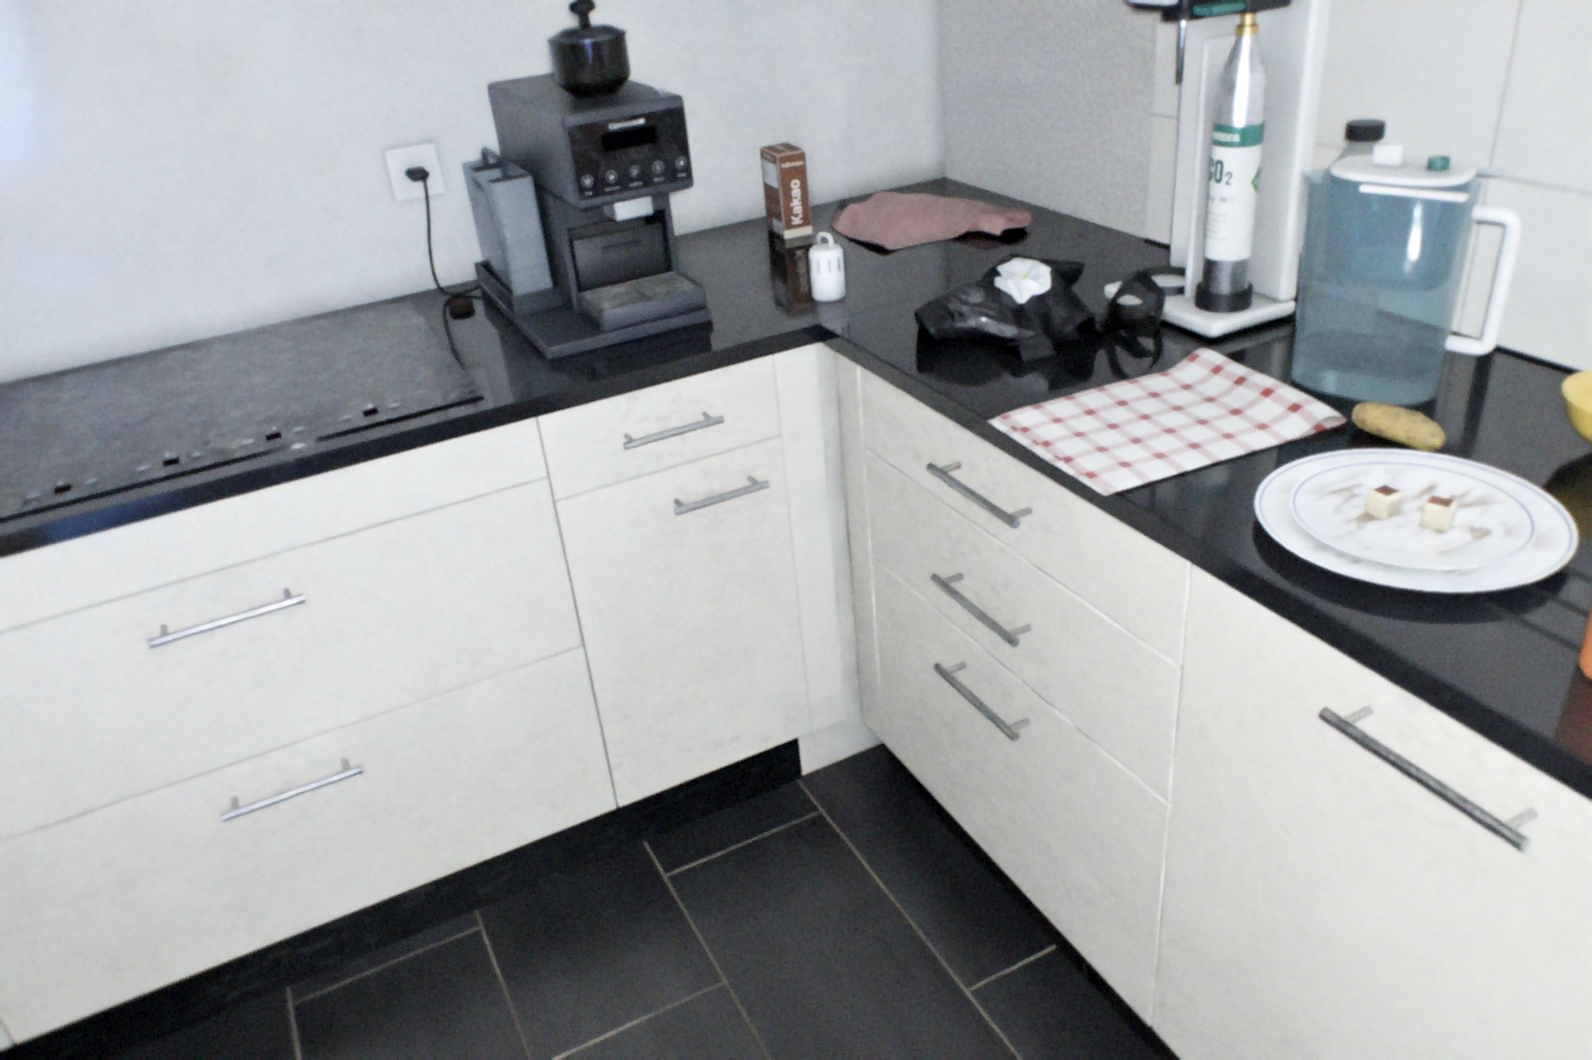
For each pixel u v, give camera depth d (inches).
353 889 72.42
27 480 60.00
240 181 75.35
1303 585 42.22
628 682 75.36
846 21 88.92
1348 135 56.11
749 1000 72.04
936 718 73.48
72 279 73.41
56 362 74.82
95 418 66.72
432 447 63.53
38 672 59.16
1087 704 57.56
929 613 70.13
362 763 69.25
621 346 69.74
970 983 71.69
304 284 79.46
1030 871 68.08
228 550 60.92
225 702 64.08
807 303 73.47
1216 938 53.57
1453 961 41.28
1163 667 51.28
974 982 71.73
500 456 65.45
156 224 74.23
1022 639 61.32
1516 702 35.86
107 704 61.31
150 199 73.55
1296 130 59.40
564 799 76.80
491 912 80.07
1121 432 53.57
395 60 76.51
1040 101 84.64
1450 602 40.56
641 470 69.70
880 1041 68.76
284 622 63.76
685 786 84.27
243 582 61.92
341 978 76.30
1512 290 57.01
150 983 68.84
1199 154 61.69
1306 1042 49.92
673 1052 69.35
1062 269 67.01
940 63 93.73
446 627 68.15
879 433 69.17
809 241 85.17
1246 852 49.84
